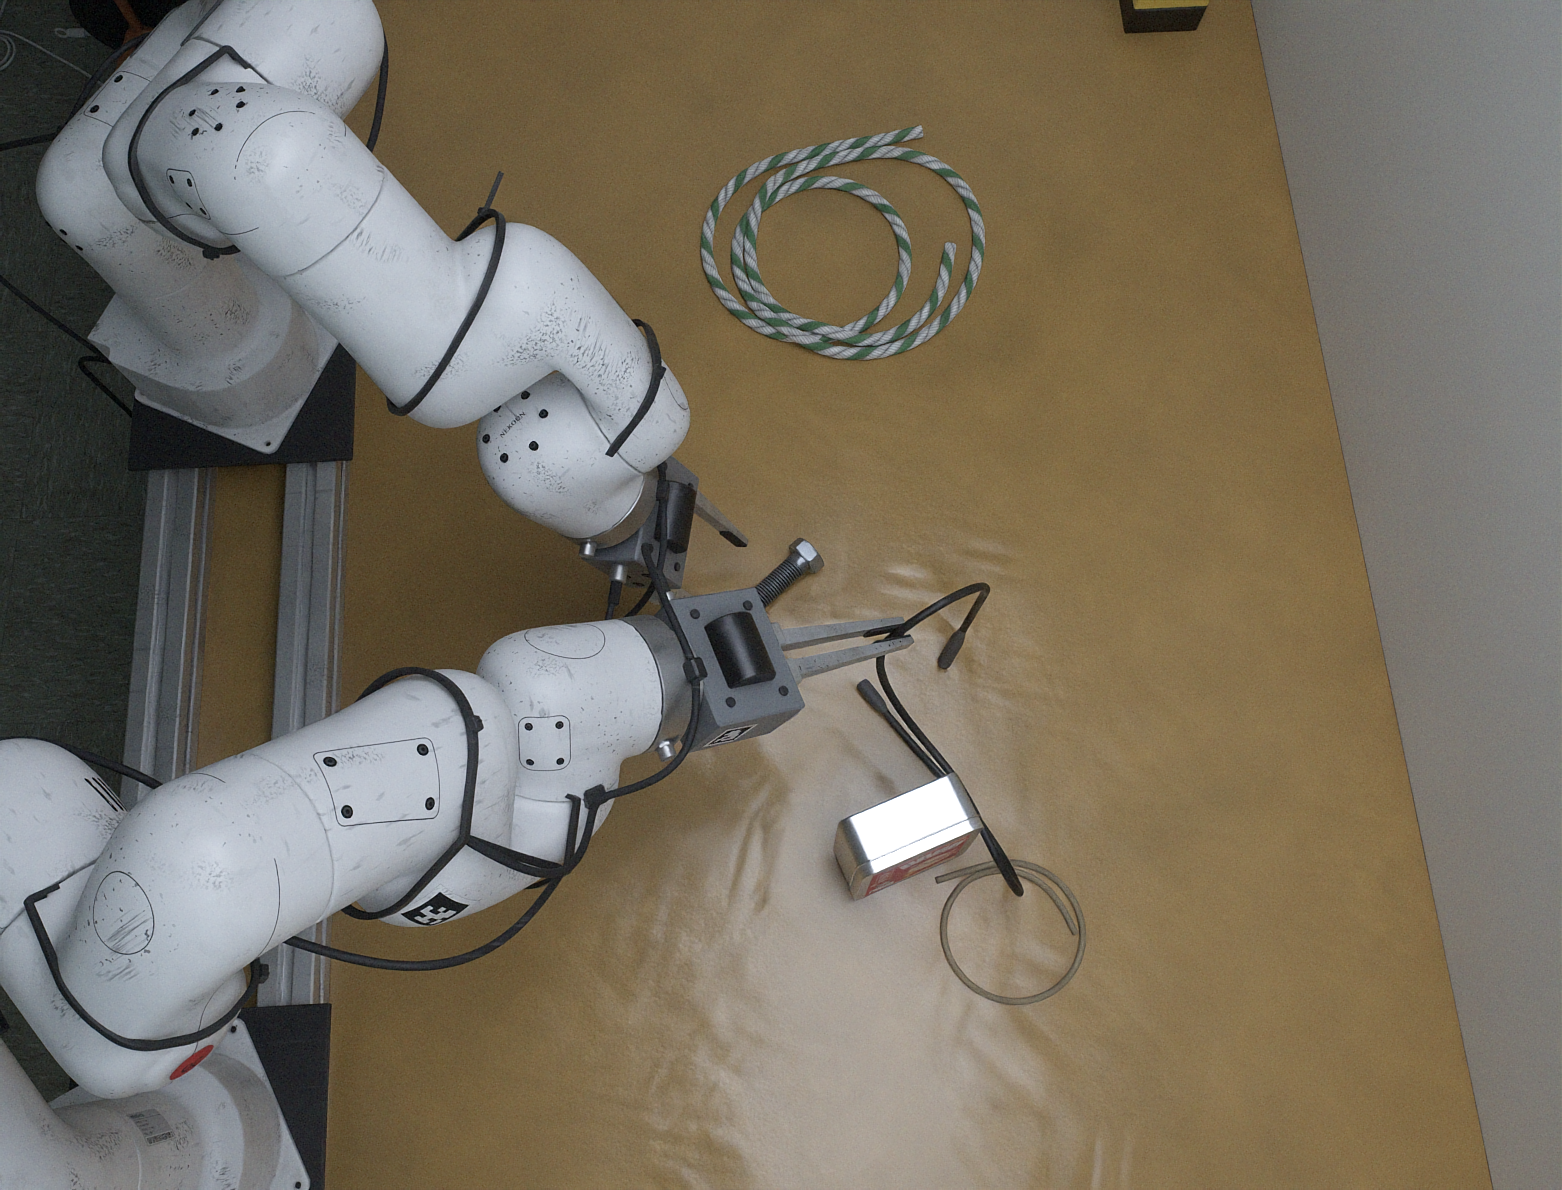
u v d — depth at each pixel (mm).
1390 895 992
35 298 2029
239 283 957
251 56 661
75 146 804
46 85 2146
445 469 1095
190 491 1046
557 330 679
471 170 1182
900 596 1062
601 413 728
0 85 2146
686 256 1156
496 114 1200
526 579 1066
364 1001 968
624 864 998
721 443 1102
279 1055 913
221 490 1089
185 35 811
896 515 1083
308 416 1059
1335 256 1095
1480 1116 942
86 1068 532
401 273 643
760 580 1066
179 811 501
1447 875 970
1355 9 1042
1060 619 1057
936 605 855
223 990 554
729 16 1233
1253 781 1018
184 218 660
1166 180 1180
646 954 978
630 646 707
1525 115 834
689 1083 951
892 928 984
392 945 980
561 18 1232
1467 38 892
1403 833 1006
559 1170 934
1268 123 1198
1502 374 871
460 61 1217
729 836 1005
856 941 981
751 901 990
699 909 988
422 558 1072
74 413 1971
